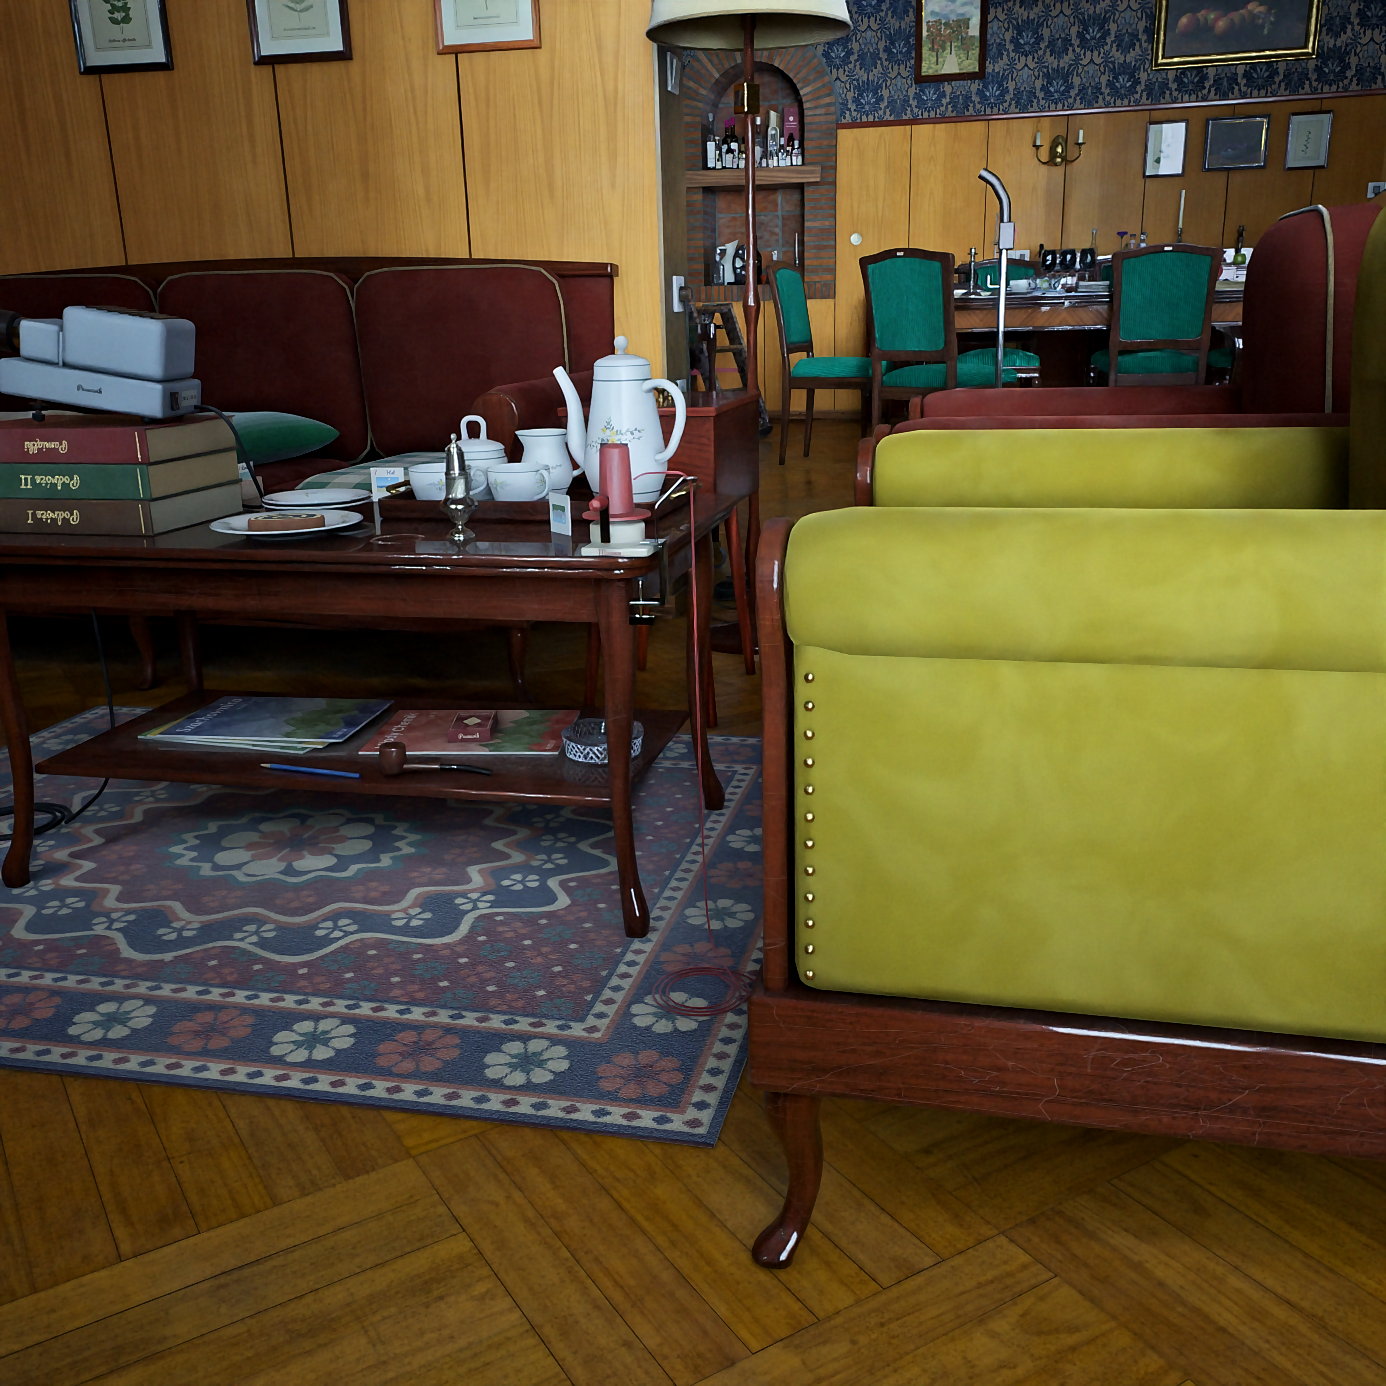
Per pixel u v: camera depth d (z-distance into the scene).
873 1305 1.105
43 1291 1.150
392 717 2.096
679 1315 1.099
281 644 3.342
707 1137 1.321
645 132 3.220
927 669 0.985
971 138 8.659
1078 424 1.665
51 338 1.807
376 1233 1.206
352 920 1.808
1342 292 1.642
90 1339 1.095
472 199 3.356
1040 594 0.931
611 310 3.268
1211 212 8.468
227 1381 1.047
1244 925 0.983
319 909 1.844
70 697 2.921
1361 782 0.938
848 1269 1.146
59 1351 1.084
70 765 1.922
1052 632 0.939
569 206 3.307
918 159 8.762
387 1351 1.071
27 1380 1.056
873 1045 1.068
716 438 2.453
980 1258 1.156
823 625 0.978
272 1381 1.046
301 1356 1.069
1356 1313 1.090
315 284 3.243
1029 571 0.933
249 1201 1.254
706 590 2.054
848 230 8.974
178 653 3.277
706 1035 1.503
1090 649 0.943
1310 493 1.435
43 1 3.468
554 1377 1.040
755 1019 1.086
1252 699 0.939
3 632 1.862
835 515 0.991
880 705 1.000
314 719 2.068
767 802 1.050
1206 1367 1.038
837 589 0.964
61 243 3.637
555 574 1.603
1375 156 8.196
